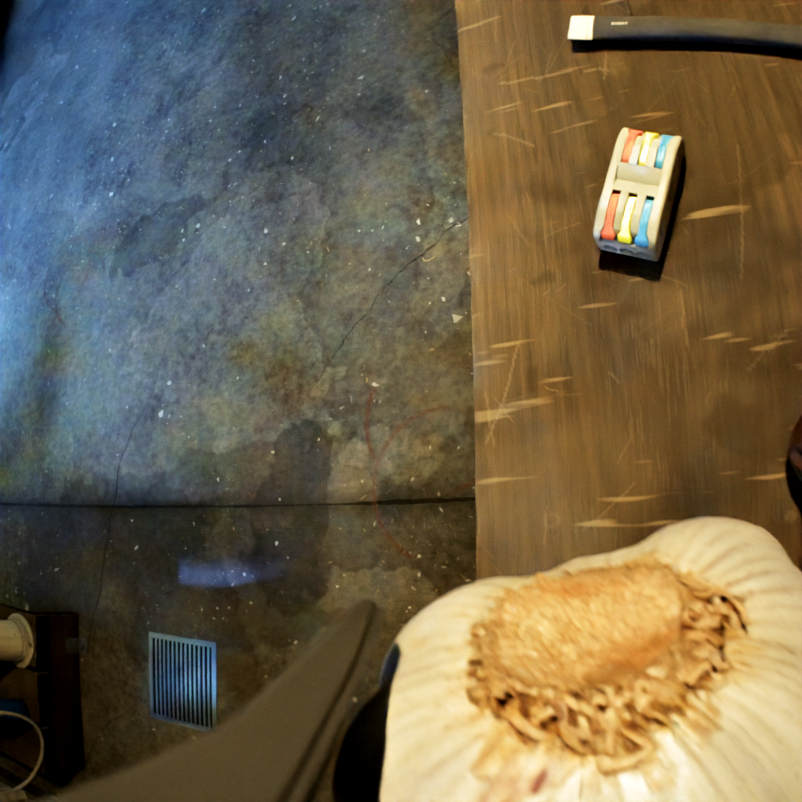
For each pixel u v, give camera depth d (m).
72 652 1.490
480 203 0.227
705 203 0.190
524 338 0.210
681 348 0.186
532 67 0.228
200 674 1.323
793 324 0.171
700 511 0.174
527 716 0.051
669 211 0.189
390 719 0.058
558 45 0.225
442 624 0.066
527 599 0.063
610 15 0.217
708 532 0.066
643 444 0.186
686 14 0.202
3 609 1.465
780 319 0.173
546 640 0.059
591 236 0.206
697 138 0.194
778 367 0.171
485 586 0.069
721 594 0.053
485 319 0.217
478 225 0.225
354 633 0.060
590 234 0.206
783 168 0.179
